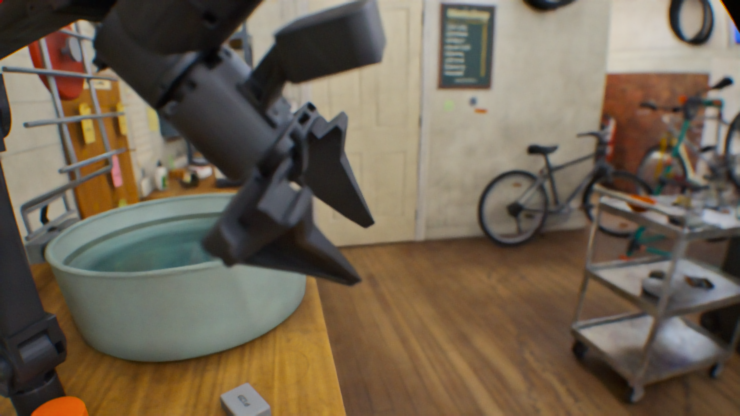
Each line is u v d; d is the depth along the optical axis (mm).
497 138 3300
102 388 507
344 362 1933
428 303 2460
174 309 522
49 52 533
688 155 4033
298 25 173
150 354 549
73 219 726
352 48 168
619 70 4869
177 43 183
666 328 1800
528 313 2302
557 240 3440
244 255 206
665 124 4293
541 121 3302
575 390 1662
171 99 230
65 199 715
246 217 188
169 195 1527
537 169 3457
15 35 243
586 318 2213
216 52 205
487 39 2985
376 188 3312
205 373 538
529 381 1743
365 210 292
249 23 2724
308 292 759
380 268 2987
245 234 196
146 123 1646
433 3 2830
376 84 3015
